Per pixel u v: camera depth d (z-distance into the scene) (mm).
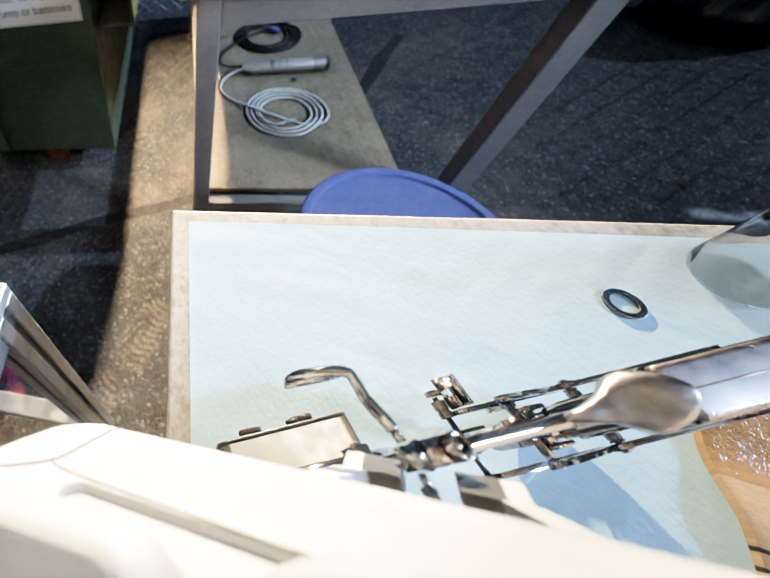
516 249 261
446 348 233
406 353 235
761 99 1102
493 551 70
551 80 641
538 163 1102
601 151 1090
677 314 223
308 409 226
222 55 1418
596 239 256
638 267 241
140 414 892
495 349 228
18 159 1513
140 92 1637
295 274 278
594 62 1295
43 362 455
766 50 1203
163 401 899
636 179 1023
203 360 253
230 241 303
